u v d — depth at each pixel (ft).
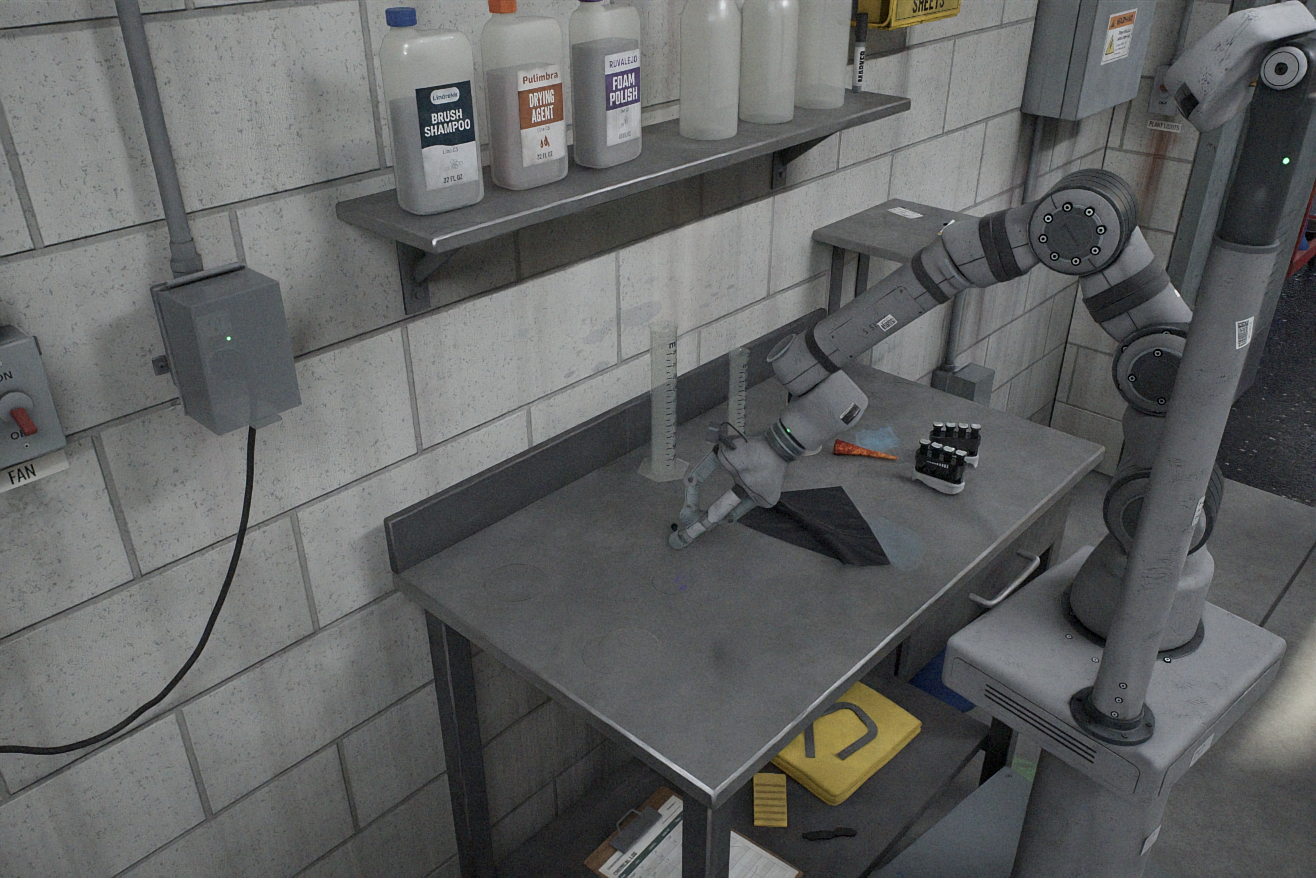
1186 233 9.762
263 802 4.983
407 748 5.599
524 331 5.213
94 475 3.857
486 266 4.895
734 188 6.061
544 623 4.594
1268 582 9.593
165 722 4.435
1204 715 3.978
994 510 5.366
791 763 6.725
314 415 4.472
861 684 7.348
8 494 3.656
